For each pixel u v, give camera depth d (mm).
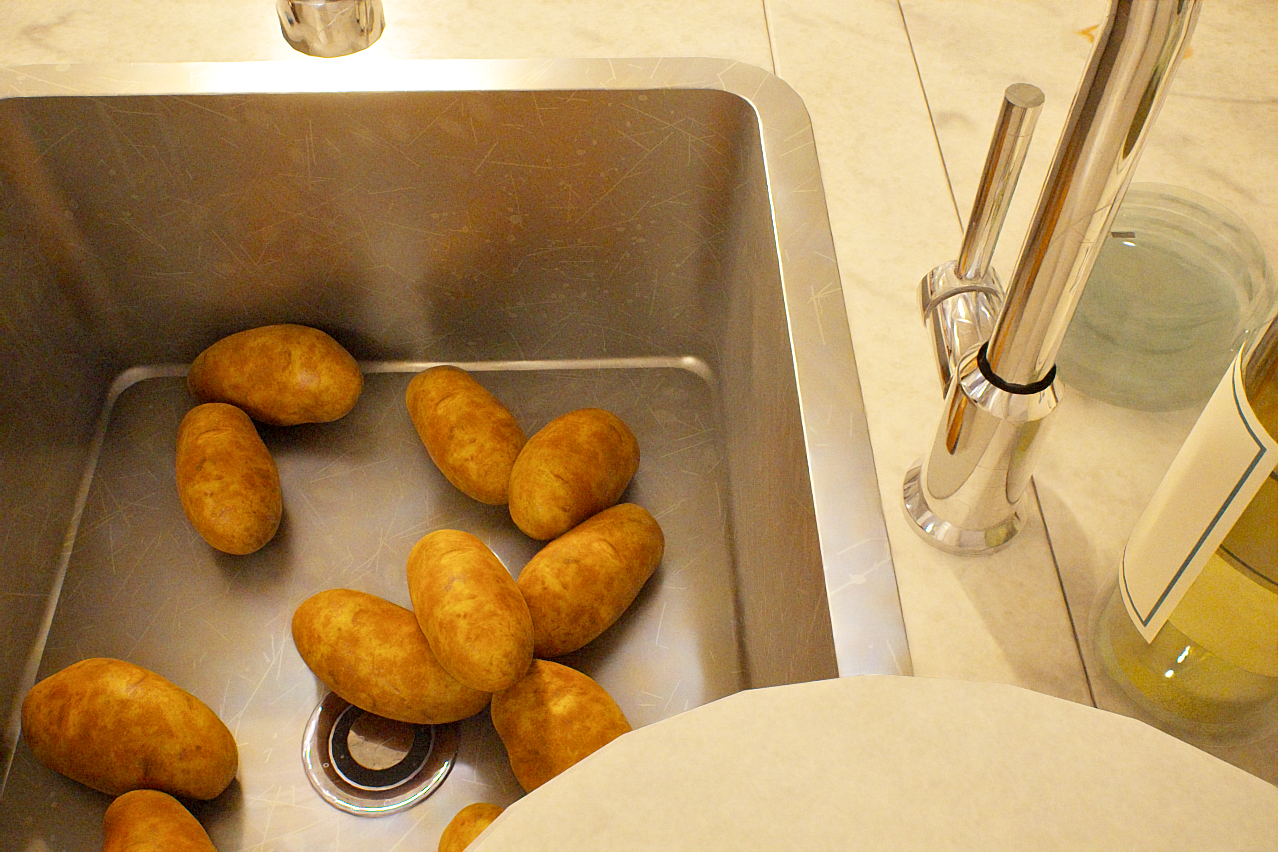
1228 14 677
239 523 653
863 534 466
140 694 586
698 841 117
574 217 692
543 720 583
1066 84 638
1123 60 309
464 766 620
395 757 619
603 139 652
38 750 589
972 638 443
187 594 677
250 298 731
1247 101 631
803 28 664
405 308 742
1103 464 490
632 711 639
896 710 125
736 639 664
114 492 717
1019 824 118
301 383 705
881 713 125
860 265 556
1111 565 462
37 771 615
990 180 422
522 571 632
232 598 676
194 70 632
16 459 647
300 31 291
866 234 568
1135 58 307
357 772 617
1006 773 121
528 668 579
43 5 668
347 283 724
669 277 730
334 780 613
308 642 605
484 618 563
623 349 776
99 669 597
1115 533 471
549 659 656
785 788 120
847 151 603
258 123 636
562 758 573
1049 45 658
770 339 579
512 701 593
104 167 654
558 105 634
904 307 541
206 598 676
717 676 651
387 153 653
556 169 666
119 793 588
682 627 669
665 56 648
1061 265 363
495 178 669
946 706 125
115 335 747
